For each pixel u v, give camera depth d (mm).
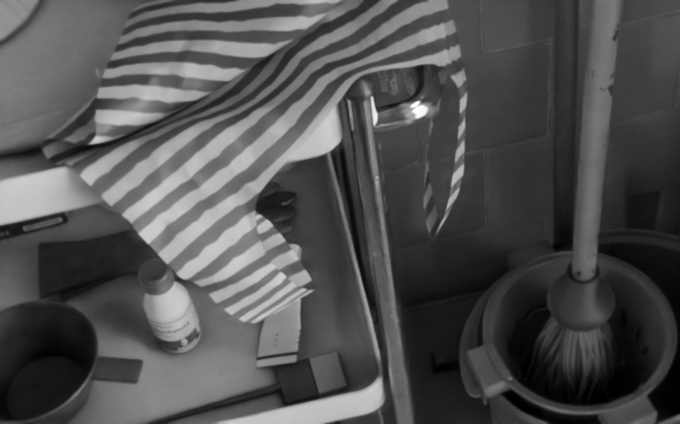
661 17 1268
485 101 1315
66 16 845
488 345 1235
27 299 1106
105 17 840
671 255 1334
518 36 1249
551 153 1405
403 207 1429
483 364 1222
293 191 1154
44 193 718
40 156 763
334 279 1084
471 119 1333
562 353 1225
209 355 1047
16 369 1050
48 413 959
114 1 850
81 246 1117
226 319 1069
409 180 1393
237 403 1011
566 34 1153
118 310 1088
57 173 707
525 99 1325
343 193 1302
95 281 1102
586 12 1241
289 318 1045
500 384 1208
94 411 1024
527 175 1428
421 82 745
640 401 1177
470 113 1325
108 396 1032
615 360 1294
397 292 874
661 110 1386
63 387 1038
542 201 1473
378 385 973
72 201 728
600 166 1019
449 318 1577
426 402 1503
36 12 851
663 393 1473
